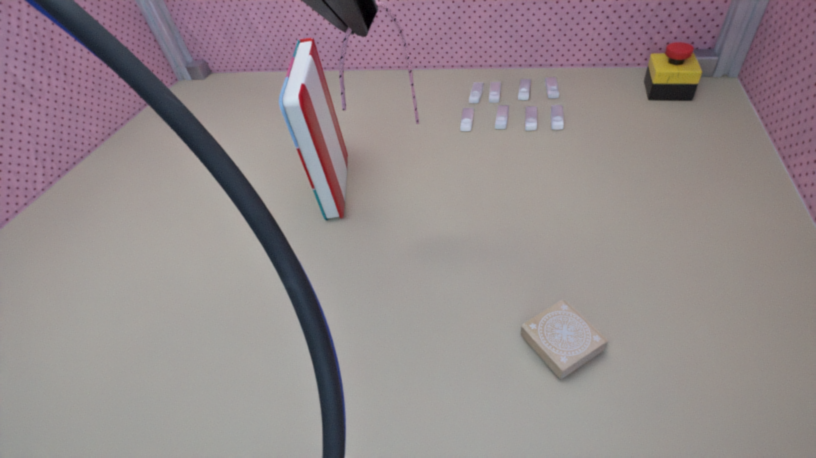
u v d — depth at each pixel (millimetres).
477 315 485
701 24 734
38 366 520
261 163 762
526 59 858
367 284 538
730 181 574
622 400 399
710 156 613
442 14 837
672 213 549
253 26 960
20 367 523
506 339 460
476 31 843
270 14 929
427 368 449
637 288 480
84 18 108
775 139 607
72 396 484
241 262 597
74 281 617
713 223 528
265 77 1017
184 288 577
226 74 1064
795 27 578
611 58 814
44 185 799
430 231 587
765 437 361
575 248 532
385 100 858
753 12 671
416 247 570
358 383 448
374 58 942
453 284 520
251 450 415
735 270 478
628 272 497
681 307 456
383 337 482
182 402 460
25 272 647
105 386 487
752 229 514
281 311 528
